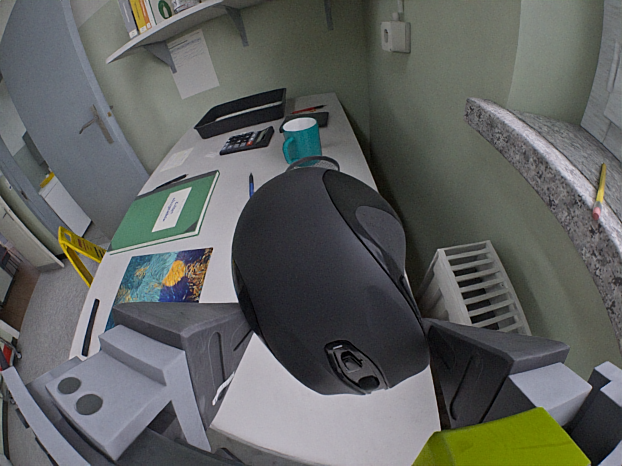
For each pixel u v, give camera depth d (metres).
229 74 0.803
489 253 0.268
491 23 0.156
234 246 0.074
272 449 0.187
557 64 0.134
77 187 0.928
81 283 1.414
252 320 0.071
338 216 0.063
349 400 0.218
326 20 0.652
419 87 0.445
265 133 0.615
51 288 1.444
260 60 0.774
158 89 0.776
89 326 0.293
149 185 0.607
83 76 0.398
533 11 0.092
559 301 0.166
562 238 0.162
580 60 0.109
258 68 0.802
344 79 0.872
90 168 0.790
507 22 0.130
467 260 0.305
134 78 0.691
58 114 0.500
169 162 0.680
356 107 0.984
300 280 0.061
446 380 0.060
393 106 0.660
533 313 0.212
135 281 0.361
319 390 0.092
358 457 0.173
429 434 0.175
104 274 0.392
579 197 0.105
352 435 0.191
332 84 0.890
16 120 0.923
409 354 0.077
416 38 0.365
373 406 0.209
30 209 1.048
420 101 0.464
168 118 0.908
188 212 0.445
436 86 0.371
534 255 0.213
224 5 0.437
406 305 0.068
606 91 0.104
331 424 0.202
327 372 0.077
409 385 0.217
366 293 0.062
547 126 0.178
